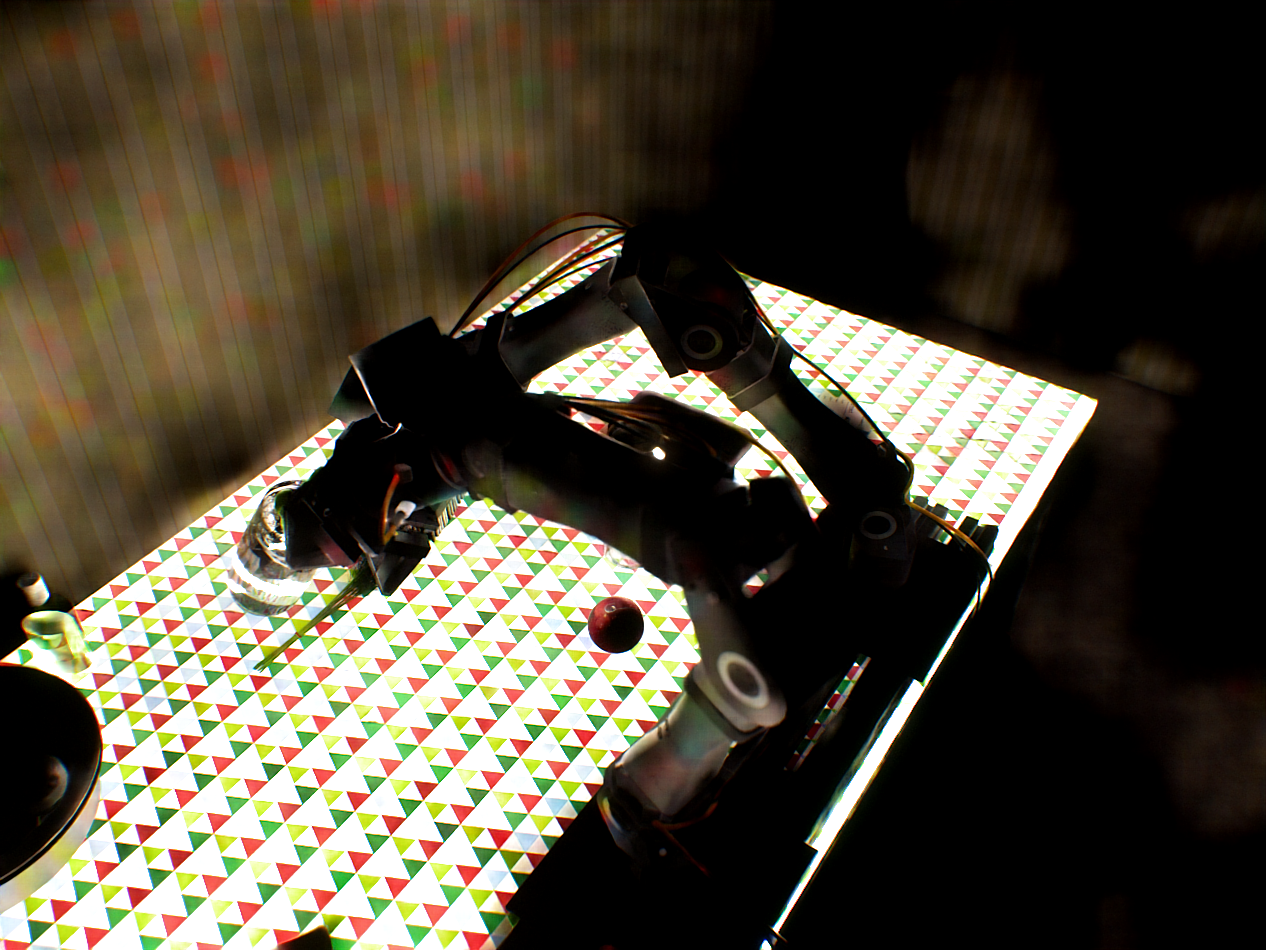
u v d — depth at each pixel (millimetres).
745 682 683
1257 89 2316
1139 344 2748
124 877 1013
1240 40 2287
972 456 1459
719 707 727
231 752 1112
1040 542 2385
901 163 2845
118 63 1162
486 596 1268
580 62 1814
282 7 1302
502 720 1145
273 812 1064
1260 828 1894
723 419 1468
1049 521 2433
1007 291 2869
